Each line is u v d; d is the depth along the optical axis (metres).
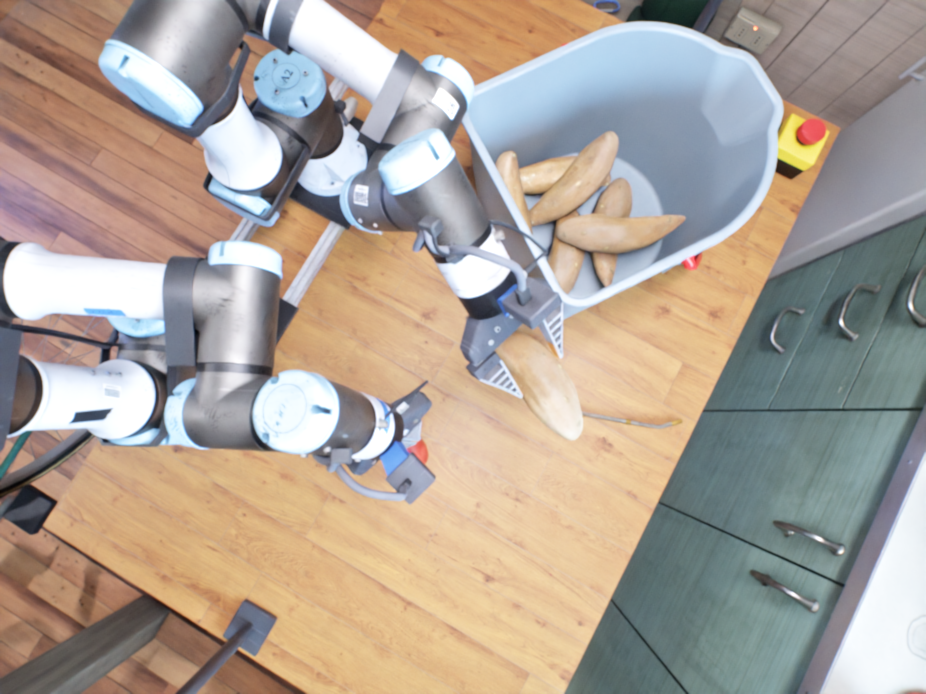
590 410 0.781
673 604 1.018
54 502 1.178
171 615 1.464
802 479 0.865
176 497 0.765
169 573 0.749
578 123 0.752
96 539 0.757
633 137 0.773
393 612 0.740
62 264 0.383
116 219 1.638
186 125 0.426
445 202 0.389
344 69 0.449
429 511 0.761
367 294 0.809
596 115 0.740
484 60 0.868
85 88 1.706
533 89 0.618
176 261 0.404
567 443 0.774
